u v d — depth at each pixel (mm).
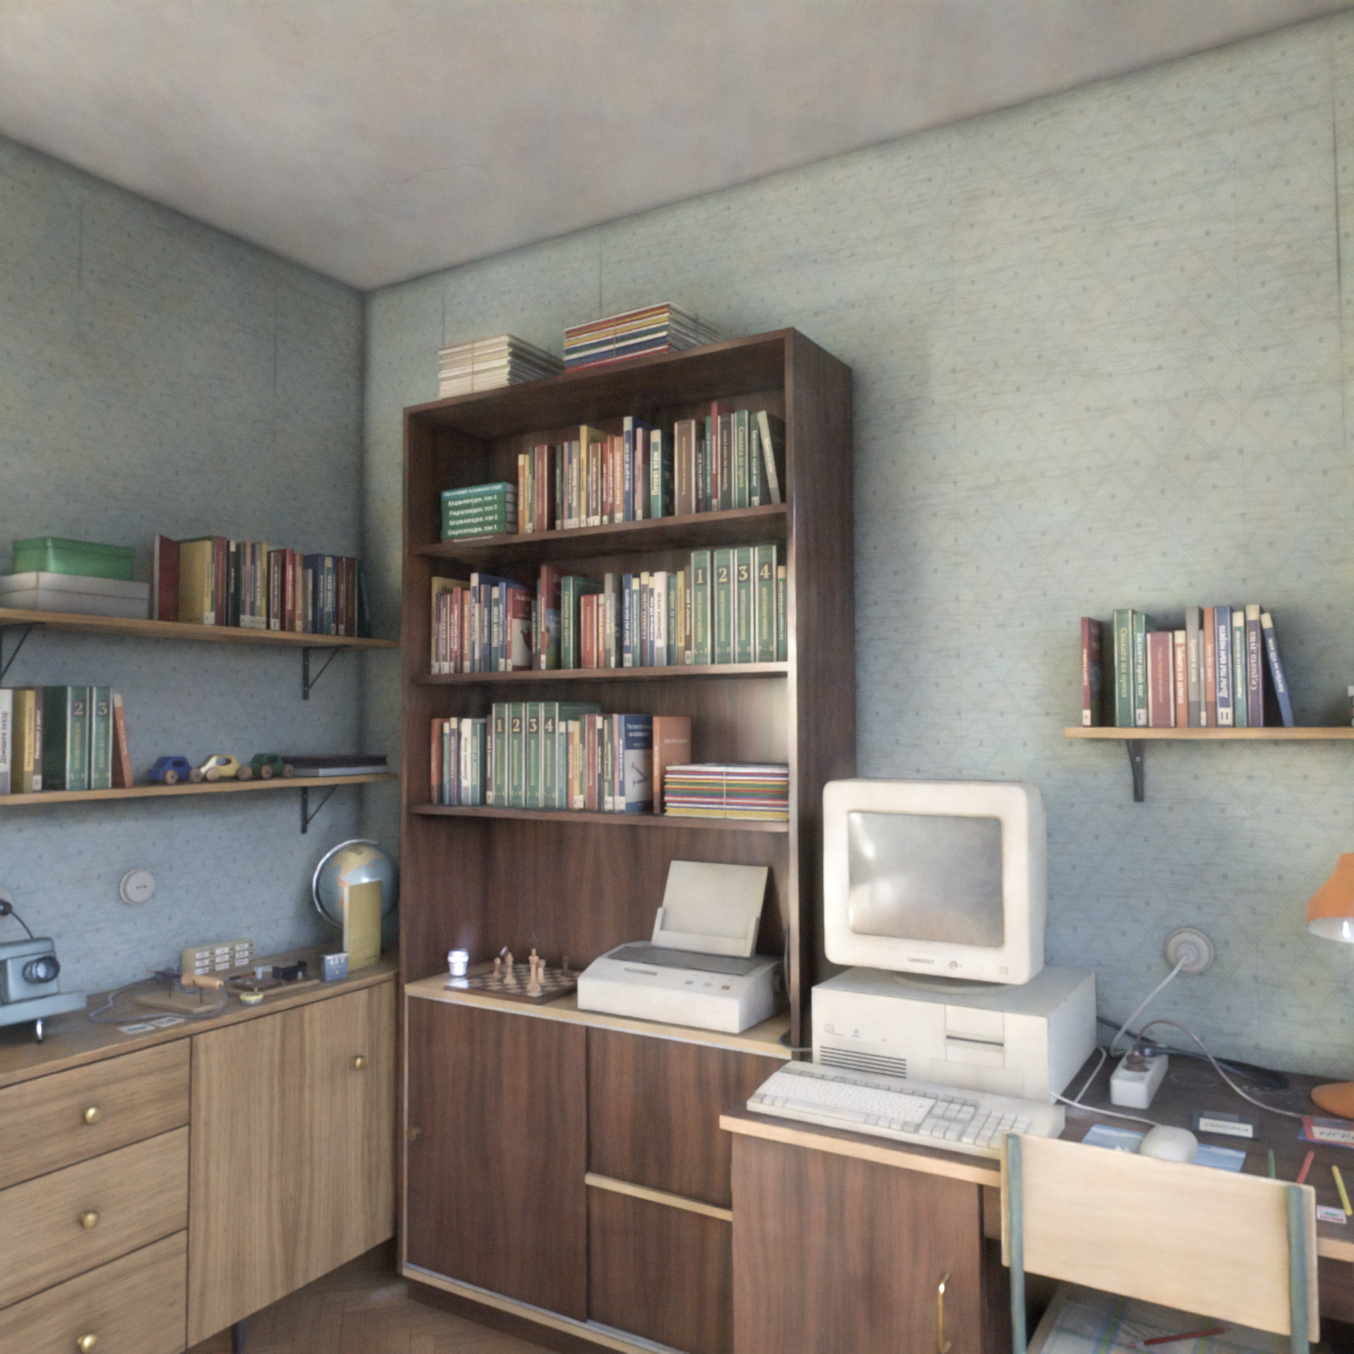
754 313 2543
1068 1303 1714
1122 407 2121
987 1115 1617
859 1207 1634
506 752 2555
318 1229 2434
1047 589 2181
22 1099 1901
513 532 2617
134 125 2309
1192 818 2032
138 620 2355
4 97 2203
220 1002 2309
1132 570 2101
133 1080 2074
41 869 2372
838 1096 1711
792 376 2131
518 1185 2415
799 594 2127
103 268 2529
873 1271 1620
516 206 2678
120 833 2527
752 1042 2123
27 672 2358
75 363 2466
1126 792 2092
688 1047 2225
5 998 2048
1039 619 2187
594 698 2705
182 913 2655
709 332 2452
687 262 2643
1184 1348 1589
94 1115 1980
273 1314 2528
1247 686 1868
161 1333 2109
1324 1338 1837
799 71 2129
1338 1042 1901
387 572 3122
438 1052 2549
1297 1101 1769
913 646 2319
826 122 2310
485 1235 2458
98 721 2302
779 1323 1694
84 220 2493
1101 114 2161
